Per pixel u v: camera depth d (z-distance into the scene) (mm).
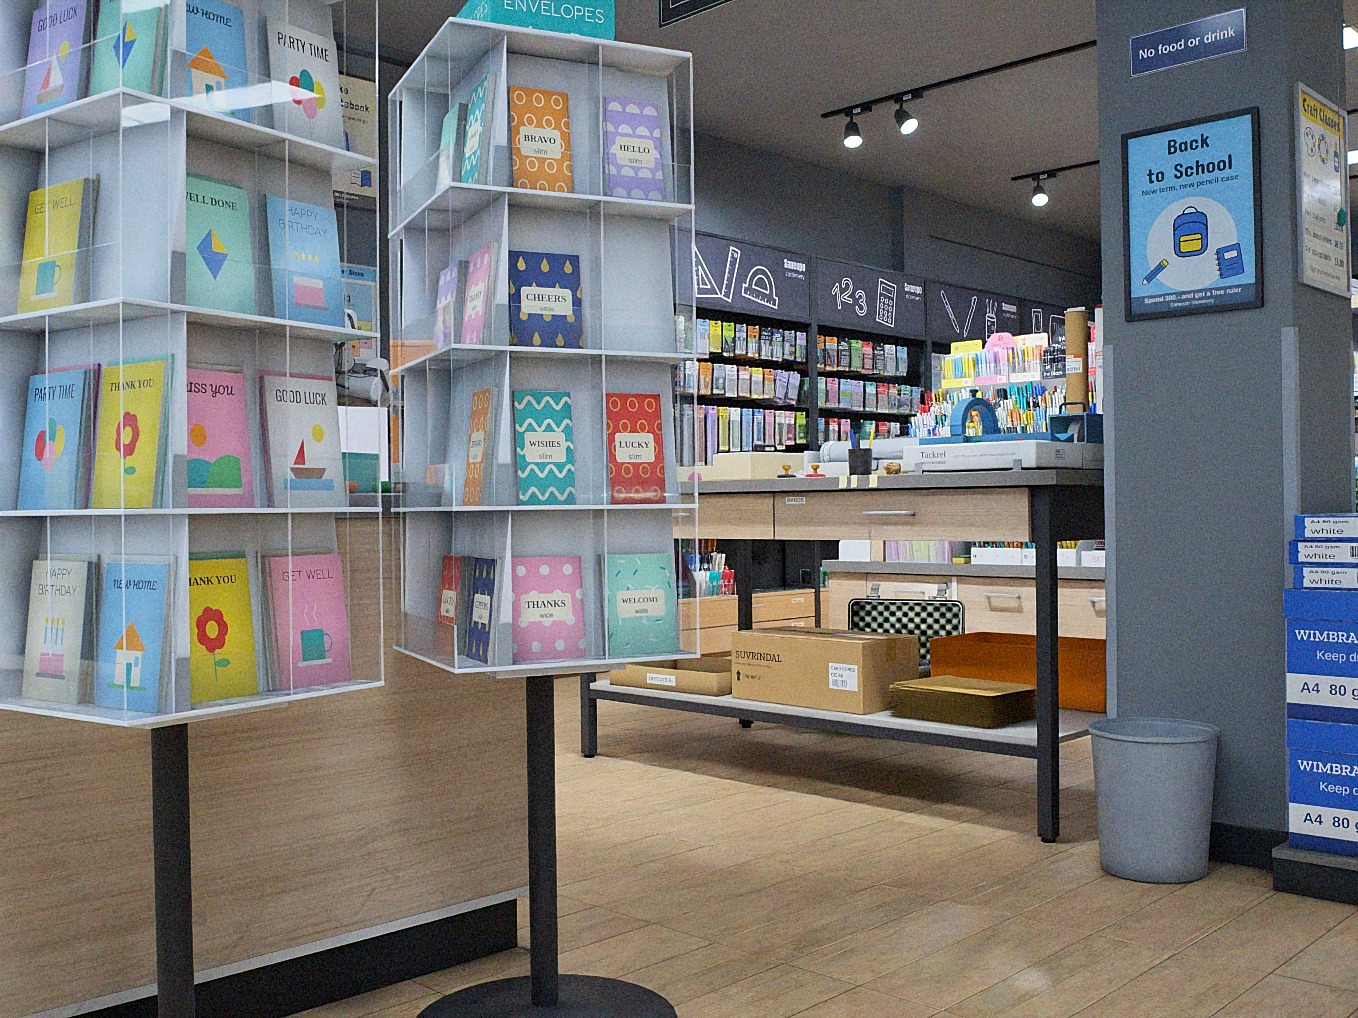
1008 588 5551
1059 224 10172
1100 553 5243
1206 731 2915
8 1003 1783
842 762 4194
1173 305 3018
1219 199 2938
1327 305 2995
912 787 3804
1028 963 2317
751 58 6335
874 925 2548
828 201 8437
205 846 1993
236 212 1575
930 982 2234
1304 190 2880
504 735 2405
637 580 1989
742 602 4880
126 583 1479
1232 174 2916
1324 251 2967
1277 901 2642
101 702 1482
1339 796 2651
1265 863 2877
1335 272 3019
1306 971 2238
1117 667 3130
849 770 4066
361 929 2186
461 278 1988
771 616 7471
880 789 3784
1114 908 2624
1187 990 2167
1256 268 2876
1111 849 2849
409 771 2258
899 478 3391
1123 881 2812
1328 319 2998
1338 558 2661
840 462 4165
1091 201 9398
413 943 2283
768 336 7531
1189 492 3002
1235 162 2911
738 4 5644
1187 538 3007
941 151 8043
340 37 5907
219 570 1553
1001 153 8095
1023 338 5901
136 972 1913
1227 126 2922
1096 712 3564
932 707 3451
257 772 2056
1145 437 3076
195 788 1983
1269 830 2871
